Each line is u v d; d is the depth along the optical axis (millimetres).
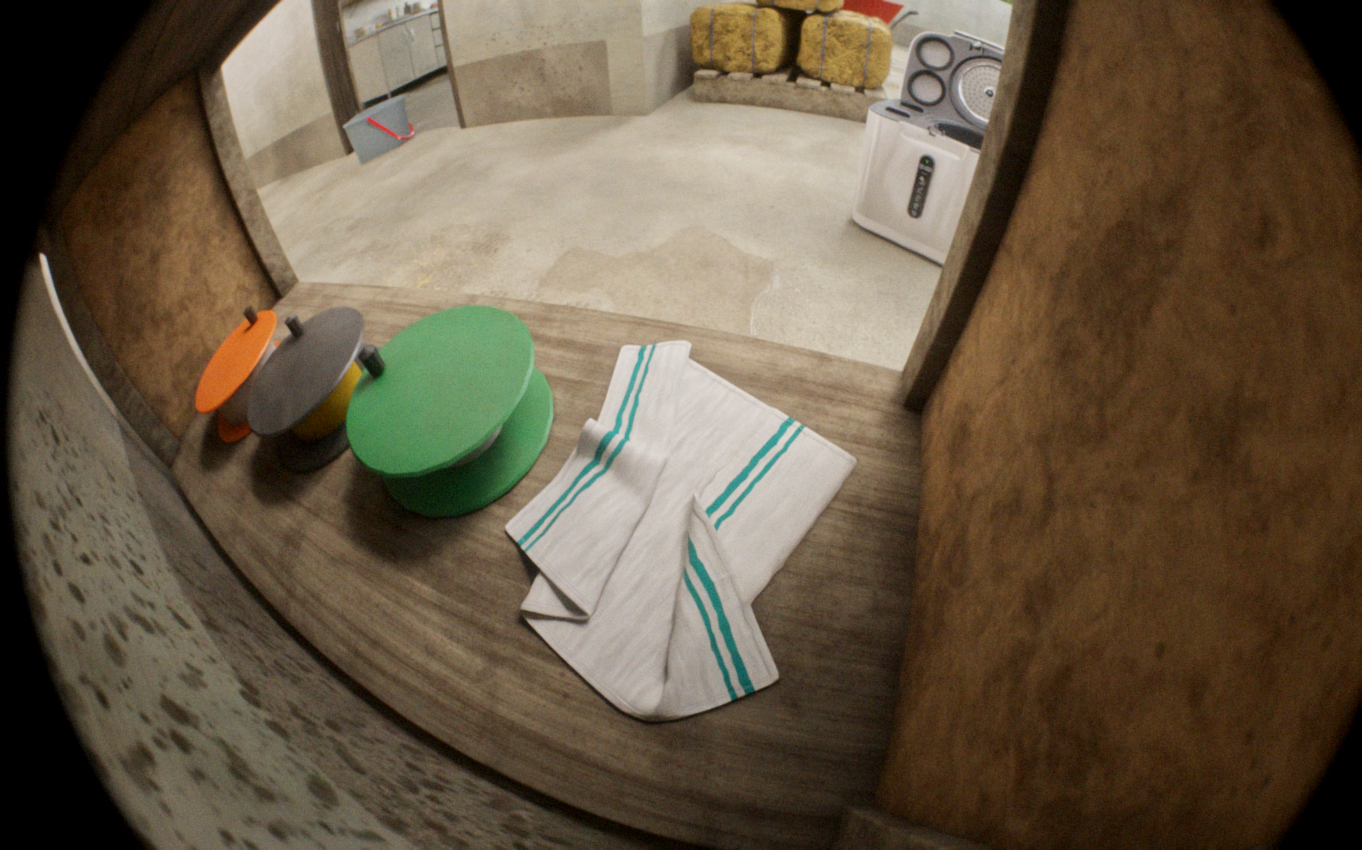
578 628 366
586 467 444
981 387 333
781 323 833
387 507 427
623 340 566
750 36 1450
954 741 209
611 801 282
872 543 416
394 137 1676
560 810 302
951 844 135
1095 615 135
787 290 890
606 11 1206
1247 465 67
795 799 285
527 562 403
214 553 364
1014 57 209
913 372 482
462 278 939
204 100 245
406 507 424
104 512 93
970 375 363
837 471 452
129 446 276
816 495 437
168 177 258
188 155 287
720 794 289
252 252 575
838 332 823
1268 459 57
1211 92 51
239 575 392
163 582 143
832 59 1469
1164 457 114
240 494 418
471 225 1086
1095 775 89
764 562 399
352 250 1089
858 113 1566
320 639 331
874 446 478
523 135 1525
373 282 965
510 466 455
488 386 414
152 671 58
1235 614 57
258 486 429
